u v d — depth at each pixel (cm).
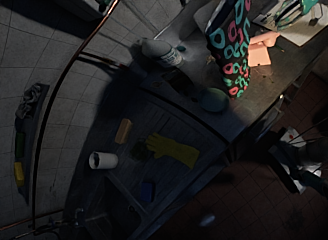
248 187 106.6
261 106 25.2
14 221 87.5
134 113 64.6
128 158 80.0
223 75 18.2
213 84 32.7
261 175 93.6
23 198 78.5
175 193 70.2
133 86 52.2
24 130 39.0
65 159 77.6
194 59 26.5
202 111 44.3
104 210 146.6
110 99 55.2
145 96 55.2
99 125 68.9
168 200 74.2
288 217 86.9
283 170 75.0
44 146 59.6
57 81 30.4
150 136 65.3
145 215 87.5
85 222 134.7
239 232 127.2
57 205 110.8
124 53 27.2
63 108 46.6
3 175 54.3
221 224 137.6
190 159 58.6
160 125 59.9
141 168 77.2
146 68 41.0
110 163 81.6
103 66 32.8
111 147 84.3
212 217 141.5
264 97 20.8
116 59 30.4
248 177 103.0
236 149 62.3
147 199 78.8
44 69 20.0
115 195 133.7
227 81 20.3
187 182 64.0
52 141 60.3
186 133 54.5
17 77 15.5
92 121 64.3
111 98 54.8
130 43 20.4
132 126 69.2
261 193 99.9
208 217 144.5
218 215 136.5
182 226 168.8
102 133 75.9
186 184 64.6
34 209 88.7
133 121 67.4
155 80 46.6
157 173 72.7
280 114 26.3
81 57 22.5
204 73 30.7
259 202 104.1
